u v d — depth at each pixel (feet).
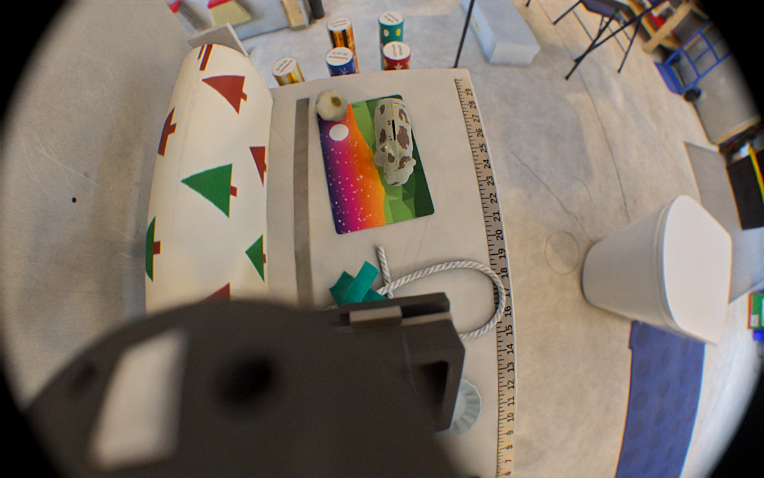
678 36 3.836
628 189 4.077
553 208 4.079
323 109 1.151
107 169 0.868
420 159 1.218
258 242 0.974
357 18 4.829
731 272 3.629
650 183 4.077
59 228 0.610
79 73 0.585
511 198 4.127
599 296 3.344
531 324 3.834
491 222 1.169
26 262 0.443
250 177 0.920
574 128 4.285
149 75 1.055
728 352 3.308
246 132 0.889
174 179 0.660
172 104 0.709
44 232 0.534
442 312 0.429
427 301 0.419
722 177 4.016
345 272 1.161
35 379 0.388
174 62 1.248
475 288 1.136
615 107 4.350
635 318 2.644
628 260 2.583
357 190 1.207
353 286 0.745
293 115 1.288
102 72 0.719
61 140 0.579
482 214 1.180
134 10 0.777
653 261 2.109
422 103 1.271
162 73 1.161
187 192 0.676
